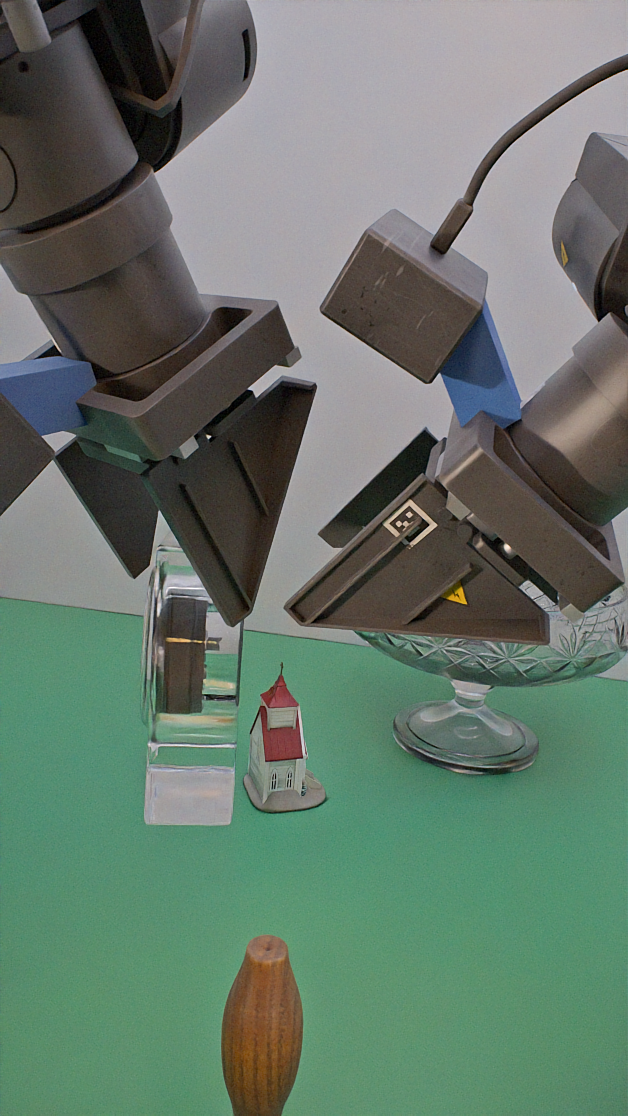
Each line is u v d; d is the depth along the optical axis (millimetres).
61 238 263
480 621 319
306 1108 383
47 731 712
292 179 869
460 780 688
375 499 380
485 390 302
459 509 285
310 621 333
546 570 289
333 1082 397
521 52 807
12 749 678
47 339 954
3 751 674
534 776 705
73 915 494
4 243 273
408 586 321
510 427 311
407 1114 384
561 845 607
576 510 301
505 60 811
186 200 892
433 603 322
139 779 649
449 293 270
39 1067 392
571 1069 416
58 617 988
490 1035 432
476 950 493
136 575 389
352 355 902
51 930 481
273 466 334
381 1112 384
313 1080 397
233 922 500
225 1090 388
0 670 827
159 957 467
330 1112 382
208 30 290
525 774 707
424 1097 393
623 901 550
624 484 295
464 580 315
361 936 497
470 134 832
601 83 802
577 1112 392
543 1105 394
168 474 300
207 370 283
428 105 832
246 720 764
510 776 701
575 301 852
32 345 959
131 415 271
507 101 819
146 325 288
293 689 840
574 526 303
